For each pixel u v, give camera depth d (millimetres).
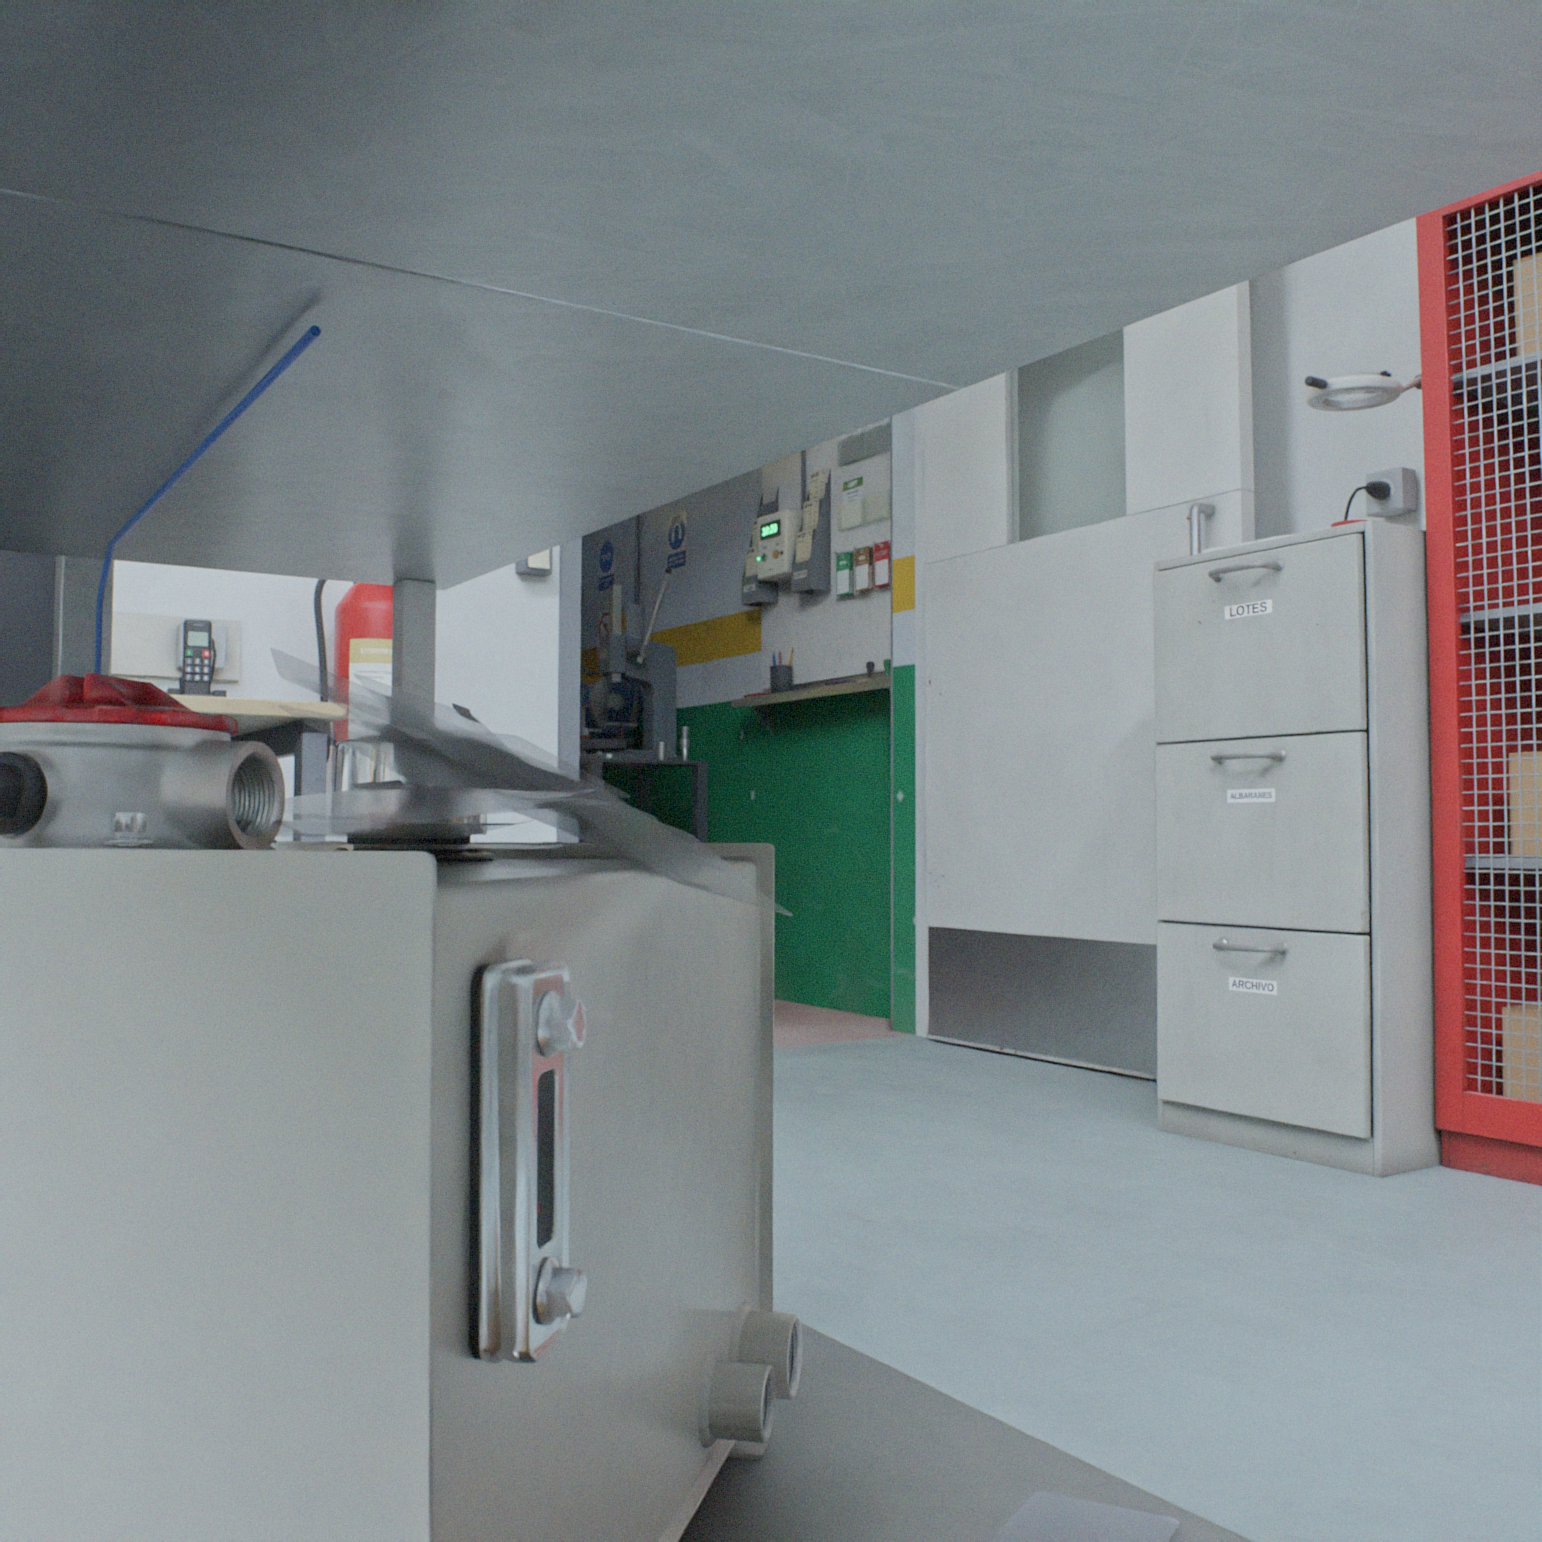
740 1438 653
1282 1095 2414
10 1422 383
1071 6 479
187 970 378
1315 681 2384
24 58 507
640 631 5635
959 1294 1708
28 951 388
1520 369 2326
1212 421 3083
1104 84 530
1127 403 3289
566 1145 433
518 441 1025
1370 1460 1236
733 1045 721
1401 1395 1382
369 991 368
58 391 901
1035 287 732
